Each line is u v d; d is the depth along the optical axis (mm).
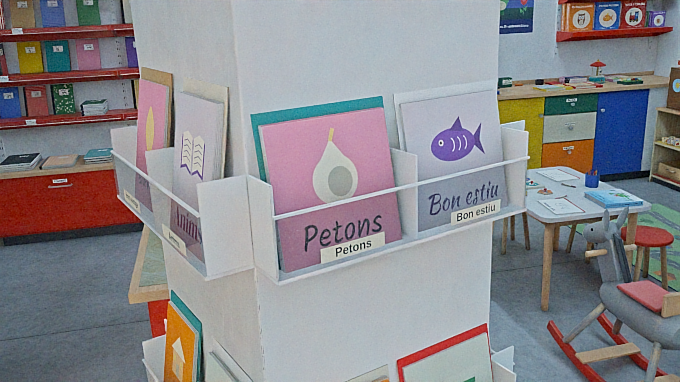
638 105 4959
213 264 545
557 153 4918
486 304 761
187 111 603
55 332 3112
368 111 586
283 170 541
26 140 4461
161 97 681
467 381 749
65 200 4232
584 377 2578
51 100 4424
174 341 819
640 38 5324
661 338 2223
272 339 598
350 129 576
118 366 2795
